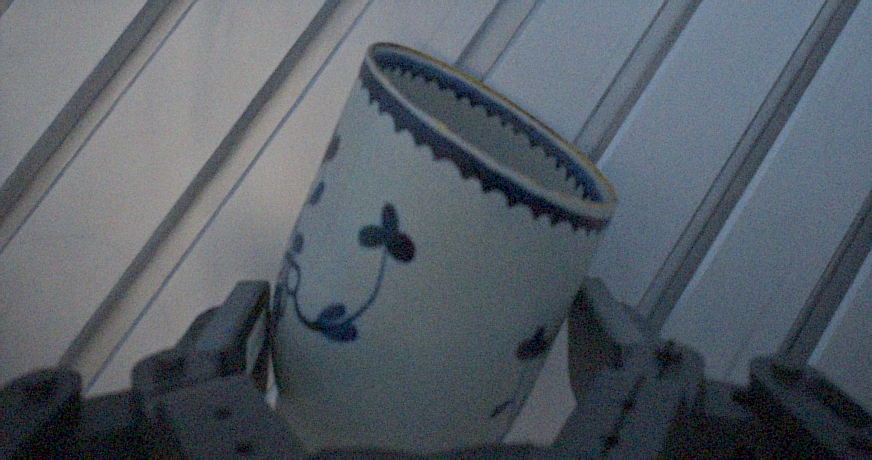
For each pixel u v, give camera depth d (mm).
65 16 197
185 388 108
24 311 187
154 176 194
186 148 195
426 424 133
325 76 201
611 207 143
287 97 211
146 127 195
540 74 205
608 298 148
